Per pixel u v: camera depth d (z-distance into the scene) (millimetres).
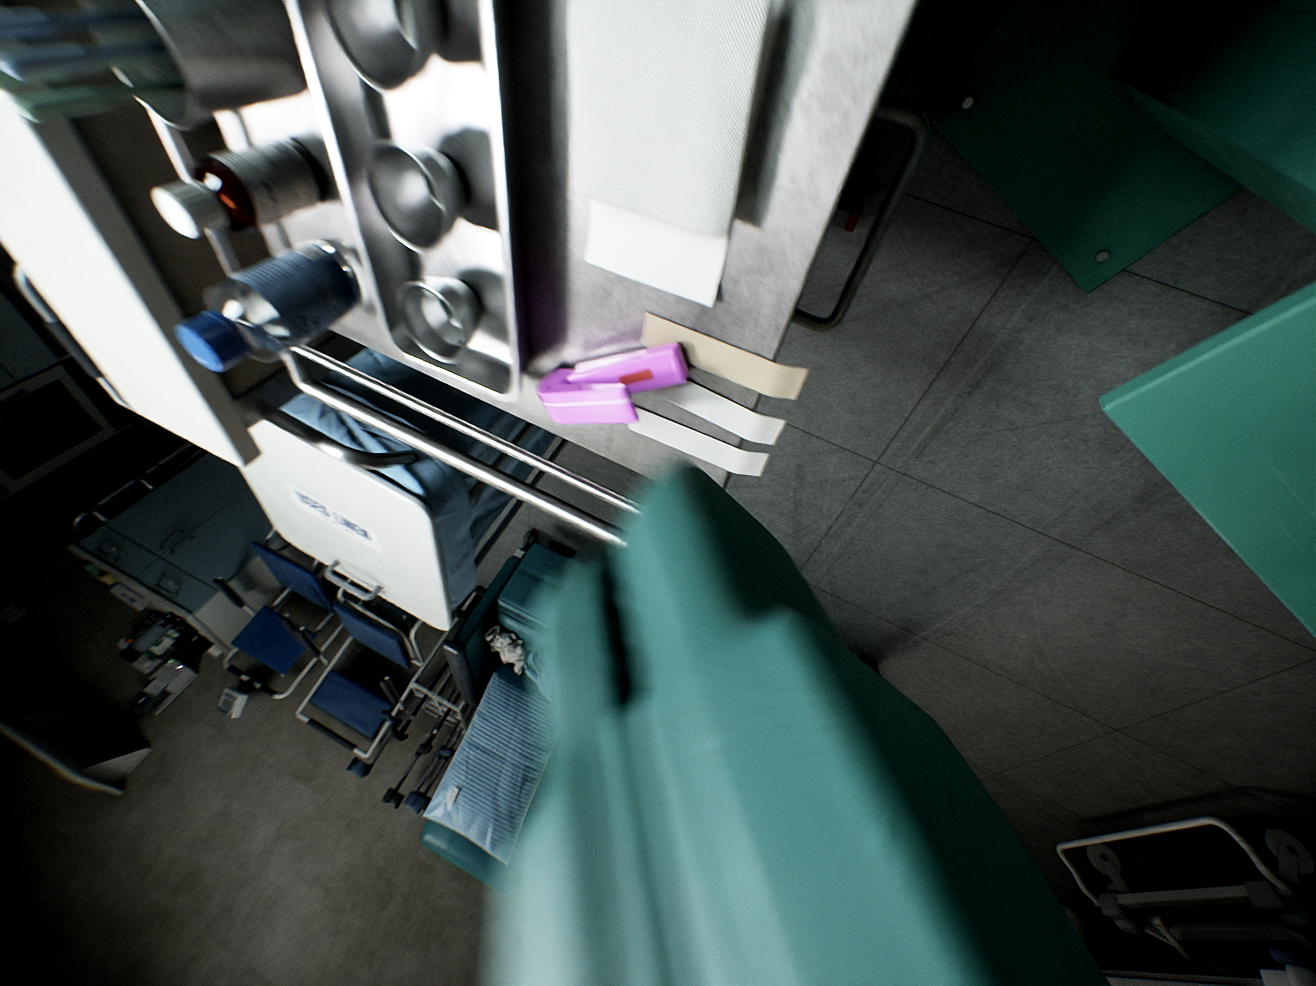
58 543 3208
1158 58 678
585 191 290
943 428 1251
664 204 276
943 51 837
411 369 911
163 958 2181
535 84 284
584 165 280
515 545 2548
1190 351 238
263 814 2544
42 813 2403
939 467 1324
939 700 1956
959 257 1011
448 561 869
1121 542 1254
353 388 846
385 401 839
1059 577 1389
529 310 389
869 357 1213
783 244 285
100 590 3076
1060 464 1192
